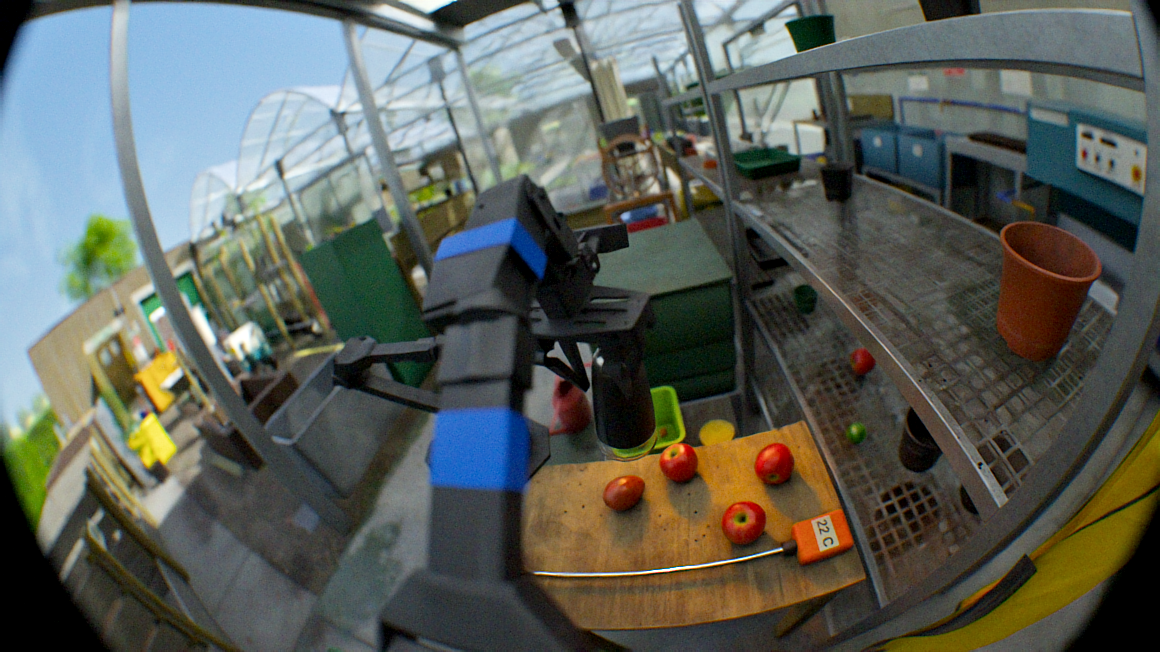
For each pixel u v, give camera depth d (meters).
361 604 0.829
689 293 0.933
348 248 1.991
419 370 2.422
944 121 1.849
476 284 0.195
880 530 0.483
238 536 1.051
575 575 0.414
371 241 2.224
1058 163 0.593
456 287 0.201
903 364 0.309
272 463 0.986
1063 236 0.169
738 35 1.493
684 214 3.566
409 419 2.044
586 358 2.210
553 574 0.421
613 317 0.274
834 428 0.923
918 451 0.402
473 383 0.166
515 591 0.098
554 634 0.084
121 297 3.421
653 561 0.422
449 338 0.185
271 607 0.674
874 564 0.317
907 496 0.391
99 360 3.303
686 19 0.869
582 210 4.884
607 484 0.589
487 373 0.164
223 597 0.590
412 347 0.603
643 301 0.276
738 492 0.489
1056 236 0.182
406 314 2.444
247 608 0.604
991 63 0.281
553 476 0.637
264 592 0.743
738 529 0.385
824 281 0.522
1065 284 0.132
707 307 0.945
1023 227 0.231
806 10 0.836
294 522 1.237
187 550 0.772
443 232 3.200
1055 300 0.148
